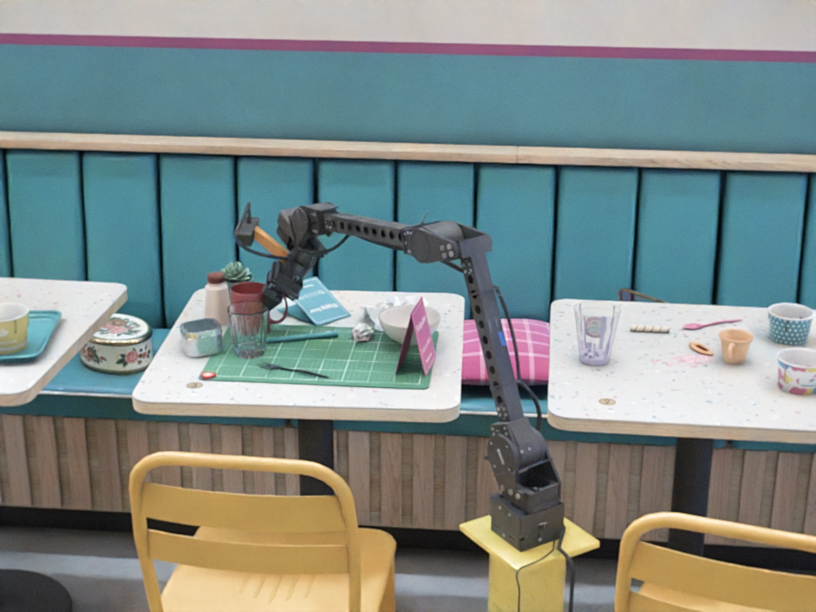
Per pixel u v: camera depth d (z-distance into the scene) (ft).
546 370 10.186
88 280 11.612
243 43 11.059
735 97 10.829
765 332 8.964
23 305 8.608
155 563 10.631
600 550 10.716
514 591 7.298
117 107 11.365
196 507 6.766
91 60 11.237
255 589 7.718
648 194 10.881
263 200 11.203
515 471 7.124
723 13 10.598
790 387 7.995
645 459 10.159
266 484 10.560
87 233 11.445
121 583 10.349
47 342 8.700
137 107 11.348
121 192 11.304
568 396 7.942
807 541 5.907
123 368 10.604
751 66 10.727
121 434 10.568
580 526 10.424
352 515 6.709
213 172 11.181
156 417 10.374
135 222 11.361
